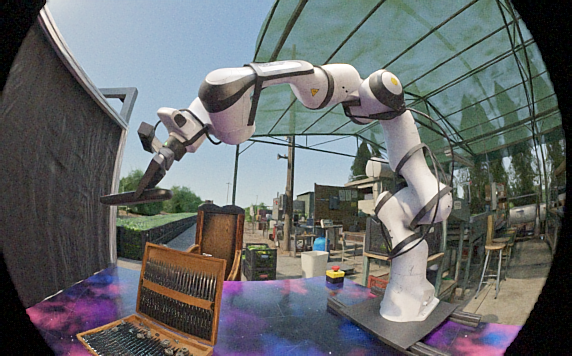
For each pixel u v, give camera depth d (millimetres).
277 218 5919
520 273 832
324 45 2127
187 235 6769
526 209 2042
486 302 867
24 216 162
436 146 5383
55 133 300
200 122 410
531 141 2201
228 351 322
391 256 474
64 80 283
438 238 1088
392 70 2692
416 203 422
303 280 914
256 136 5179
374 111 479
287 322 493
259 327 456
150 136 343
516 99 1834
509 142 3130
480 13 832
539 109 1275
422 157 446
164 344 267
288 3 1437
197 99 429
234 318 496
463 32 1338
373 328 363
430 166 6748
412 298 373
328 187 5445
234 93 328
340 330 426
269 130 5124
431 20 1386
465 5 885
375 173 7533
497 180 5025
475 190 6338
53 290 209
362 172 15652
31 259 153
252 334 415
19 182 151
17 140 134
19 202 147
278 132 5358
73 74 310
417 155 444
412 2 1204
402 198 470
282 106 3804
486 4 620
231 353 316
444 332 260
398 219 475
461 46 1664
